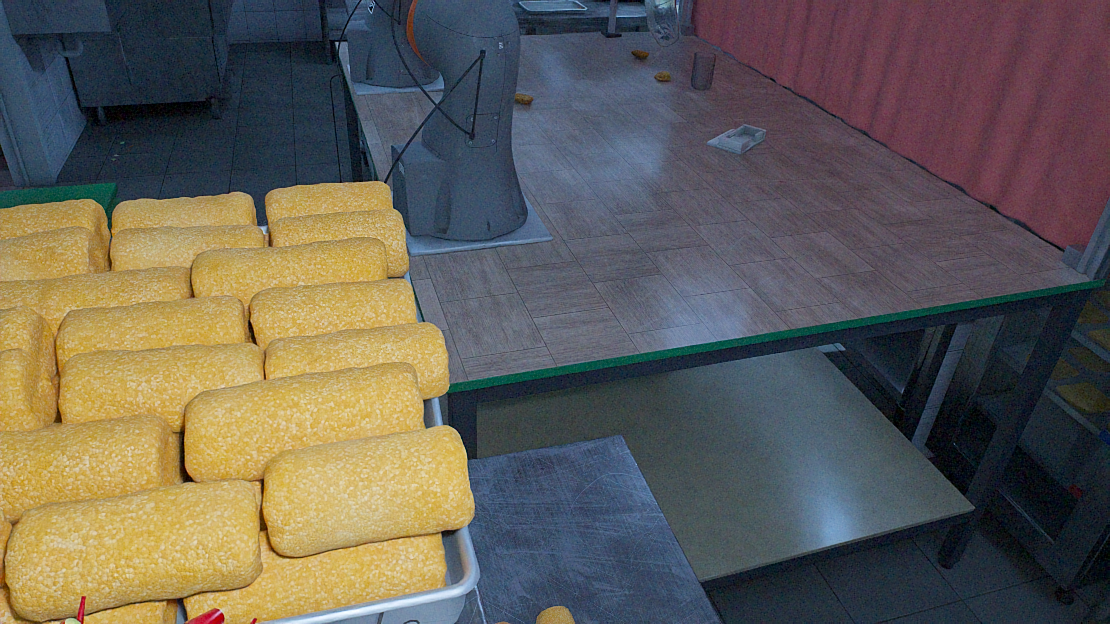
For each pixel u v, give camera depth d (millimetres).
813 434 2054
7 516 301
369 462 301
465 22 1299
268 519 289
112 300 398
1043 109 1613
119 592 269
